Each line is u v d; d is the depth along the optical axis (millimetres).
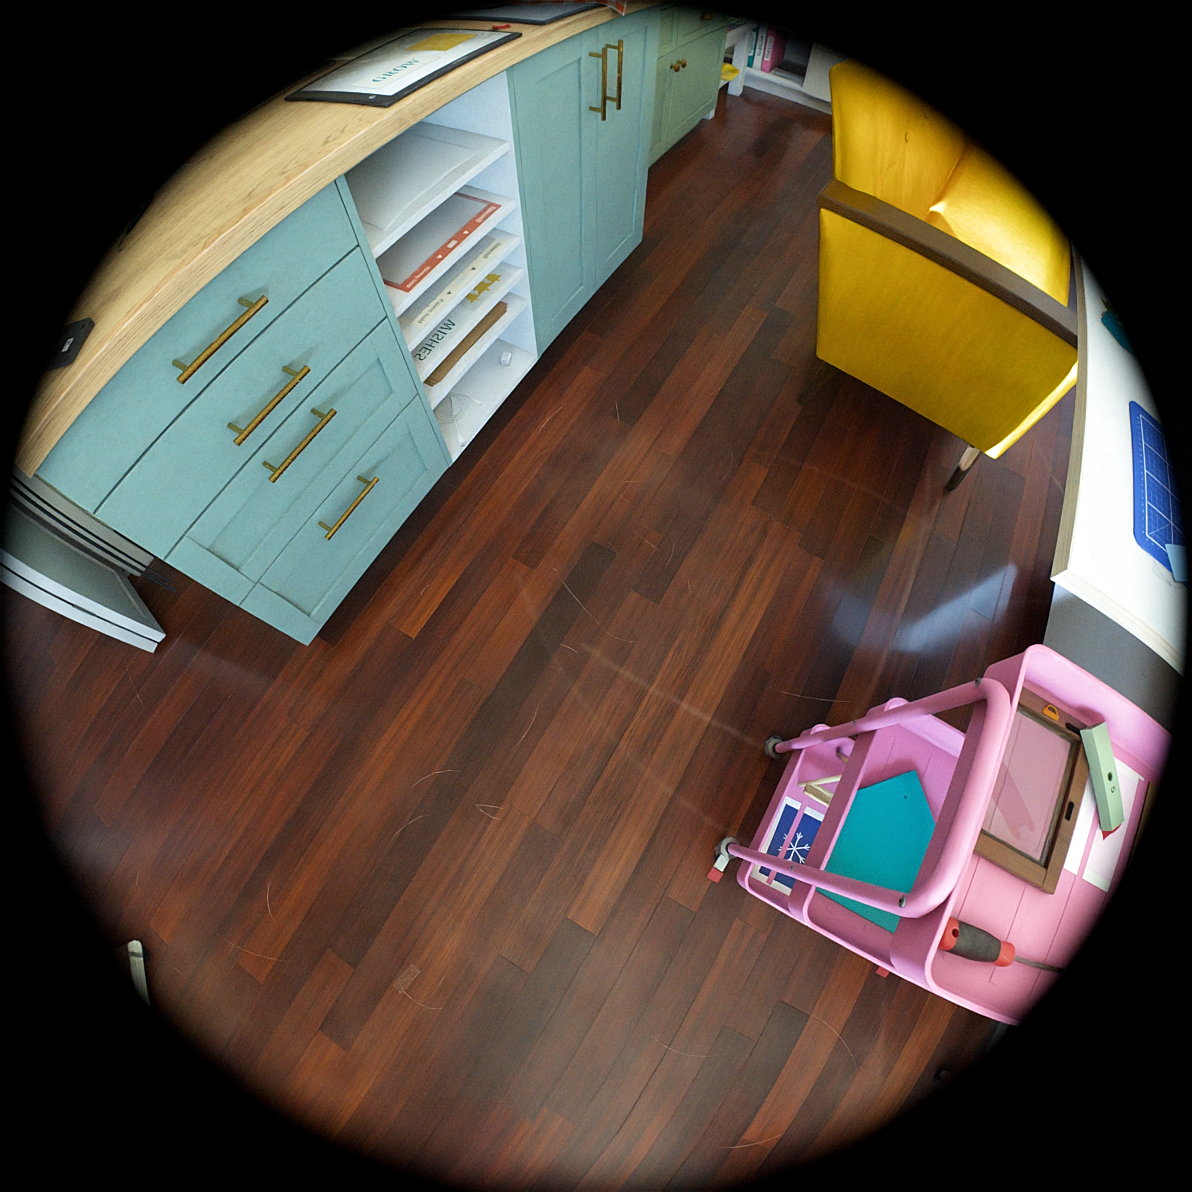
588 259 1475
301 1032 999
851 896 543
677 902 1110
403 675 1286
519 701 1265
